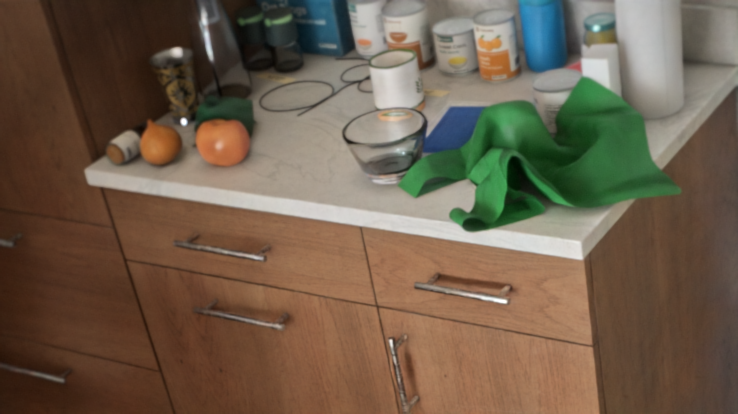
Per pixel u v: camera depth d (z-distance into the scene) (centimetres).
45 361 294.8
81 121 245.5
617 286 217.0
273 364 256.0
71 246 266.9
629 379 228.6
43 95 245.7
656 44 221.7
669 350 241.8
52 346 290.5
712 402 266.8
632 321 224.9
